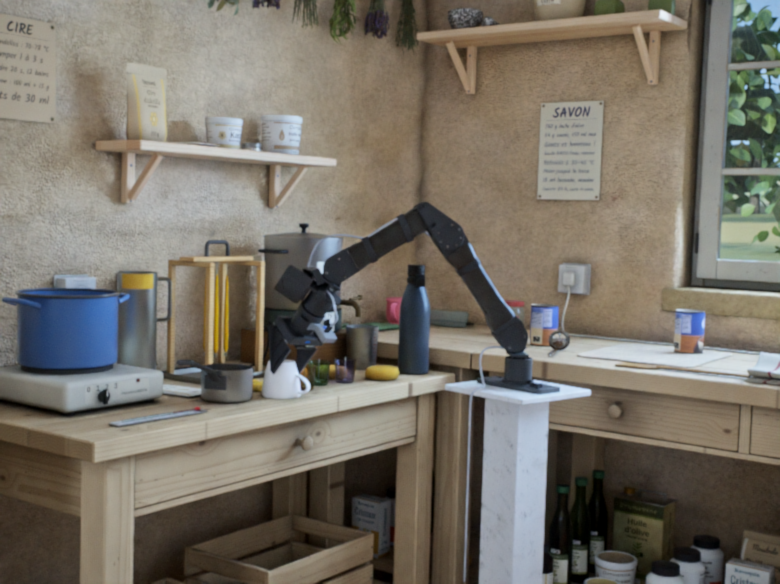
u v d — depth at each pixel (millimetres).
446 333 3172
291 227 3096
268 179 2980
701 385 2395
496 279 3436
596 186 3204
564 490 2867
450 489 2836
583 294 3243
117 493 1928
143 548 2706
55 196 2421
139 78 2477
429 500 2766
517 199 3383
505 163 3408
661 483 3132
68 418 2042
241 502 2999
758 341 2952
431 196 3571
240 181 2892
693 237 3172
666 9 2946
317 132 3154
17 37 2308
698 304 3039
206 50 2768
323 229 3208
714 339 3036
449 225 2261
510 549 2304
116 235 2583
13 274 2364
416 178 3571
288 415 2248
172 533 2783
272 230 3013
